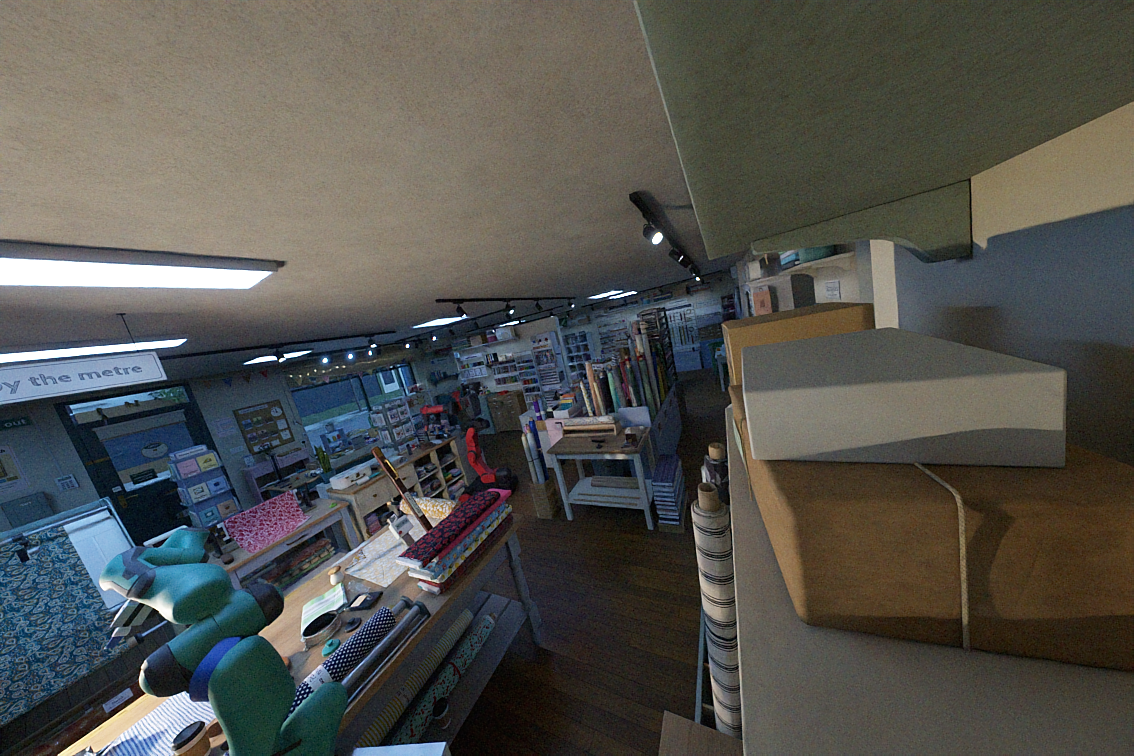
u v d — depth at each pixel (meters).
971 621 0.147
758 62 0.086
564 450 2.870
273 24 0.453
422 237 1.350
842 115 0.127
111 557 1.917
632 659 1.705
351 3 0.449
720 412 4.986
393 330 4.414
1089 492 0.126
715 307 8.244
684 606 1.936
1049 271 0.260
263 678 0.662
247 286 1.360
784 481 0.175
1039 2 0.087
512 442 5.832
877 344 0.235
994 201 0.300
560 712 1.541
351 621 1.282
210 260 1.097
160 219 0.833
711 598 0.777
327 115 0.627
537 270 2.568
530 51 0.588
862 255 1.705
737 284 6.358
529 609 1.860
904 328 0.481
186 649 0.639
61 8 0.386
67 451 3.689
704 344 8.191
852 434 0.174
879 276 0.532
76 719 1.789
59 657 1.625
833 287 2.114
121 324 1.590
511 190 1.110
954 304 0.371
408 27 0.498
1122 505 0.121
